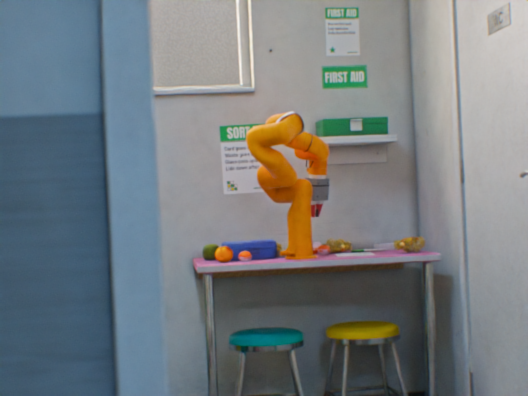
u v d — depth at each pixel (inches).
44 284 53.66
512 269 134.68
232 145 178.89
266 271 178.31
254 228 179.28
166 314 177.75
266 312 179.47
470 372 154.64
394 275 181.73
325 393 172.55
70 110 53.81
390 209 181.67
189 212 178.17
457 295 160.03
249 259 159.48
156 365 53.68
